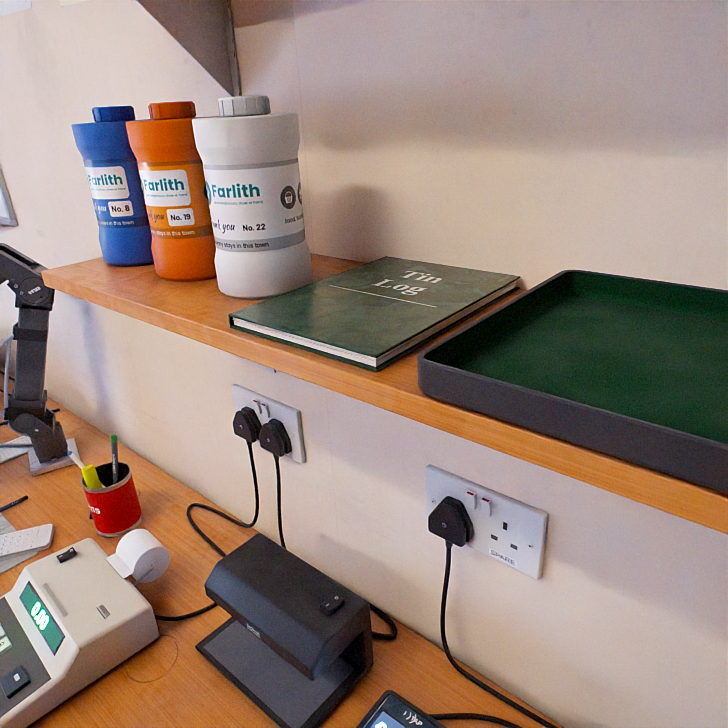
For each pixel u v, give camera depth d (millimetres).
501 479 602
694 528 483
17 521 1020
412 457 681
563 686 649
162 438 1141
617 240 443
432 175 530
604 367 348
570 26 412
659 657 551
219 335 454
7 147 1142
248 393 854
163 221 562
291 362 404
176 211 555
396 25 501
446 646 713
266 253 501
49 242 1170
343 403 730
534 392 282
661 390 318
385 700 641
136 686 714
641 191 420
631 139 412
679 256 418
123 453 1207
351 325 413
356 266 605
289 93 609
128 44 764
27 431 1117
